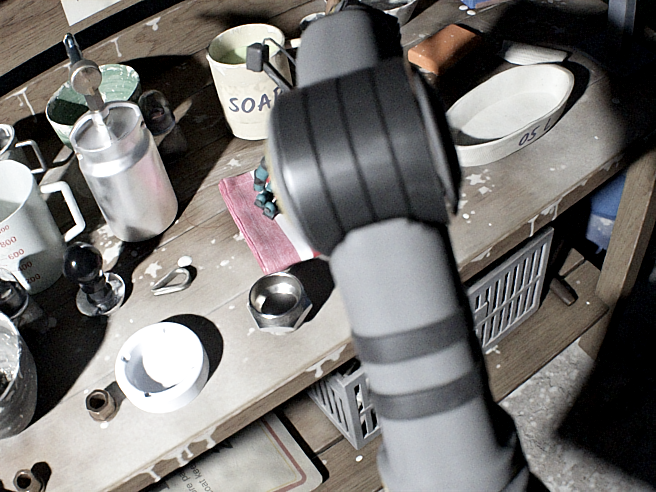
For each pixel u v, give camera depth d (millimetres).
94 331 762
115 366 700
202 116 997
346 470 1265
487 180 844
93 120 741
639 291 1688
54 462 656
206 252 822
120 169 754
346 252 325
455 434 337
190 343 708
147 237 836
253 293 723
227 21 1114
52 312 790
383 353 332
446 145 309
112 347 747
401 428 343
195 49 1113
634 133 872
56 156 990
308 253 783
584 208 1636
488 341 1370
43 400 708
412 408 335
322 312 745
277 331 711
